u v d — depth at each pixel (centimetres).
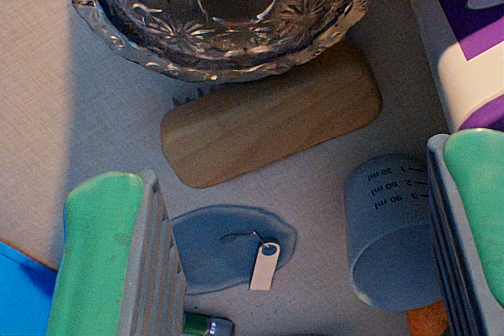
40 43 44.4
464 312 12.2
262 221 54.1
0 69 45.0
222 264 55.9
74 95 46.6
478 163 12.9
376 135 51.2
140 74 46.4
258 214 53.7
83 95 46.7
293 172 52.1
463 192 12.7
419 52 48.0
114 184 13.5
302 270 57.3
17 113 46.8
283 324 60.3
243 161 46.1
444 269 13.5
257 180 52.0
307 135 45.7
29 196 50.4
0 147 48.0
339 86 44.0
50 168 49.4
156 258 13.1
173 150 45.0
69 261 12.7
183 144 44.9
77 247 12.9
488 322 11.1
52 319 12.0
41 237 52.4
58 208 51.2
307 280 58.0
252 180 52.0
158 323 12.9
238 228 54.1
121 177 13.6
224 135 44.9
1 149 48.1
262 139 45.4
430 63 40.4
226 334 58.1
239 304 58.5
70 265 12.6
